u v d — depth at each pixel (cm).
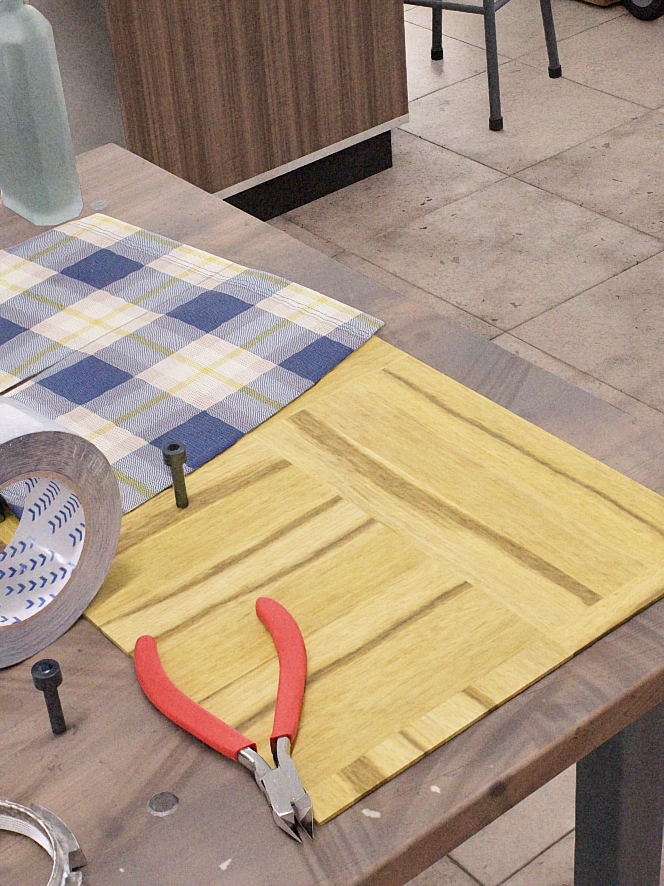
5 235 118.8
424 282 282.9
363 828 70.7
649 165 313.3
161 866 69.7
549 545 84.9
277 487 90.7
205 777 73.8
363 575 84.0
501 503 88.1
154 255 114.2
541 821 182.6
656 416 245.0
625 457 91.3
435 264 287.8
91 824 72.0
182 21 273.1
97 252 114.9
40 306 109.2
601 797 97.4
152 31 270.1
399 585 83.2
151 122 277.4
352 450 93.1
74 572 81.3
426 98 346.6
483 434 93.5
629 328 265.8
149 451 94.1
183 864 69.7
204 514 89.2
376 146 315.6
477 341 102.3
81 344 104.8
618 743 93.6
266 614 80.5
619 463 90.9
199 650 80.2
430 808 71.3
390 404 96.7
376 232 299.1
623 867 99.2
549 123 332.0
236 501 89.9
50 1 286.8
